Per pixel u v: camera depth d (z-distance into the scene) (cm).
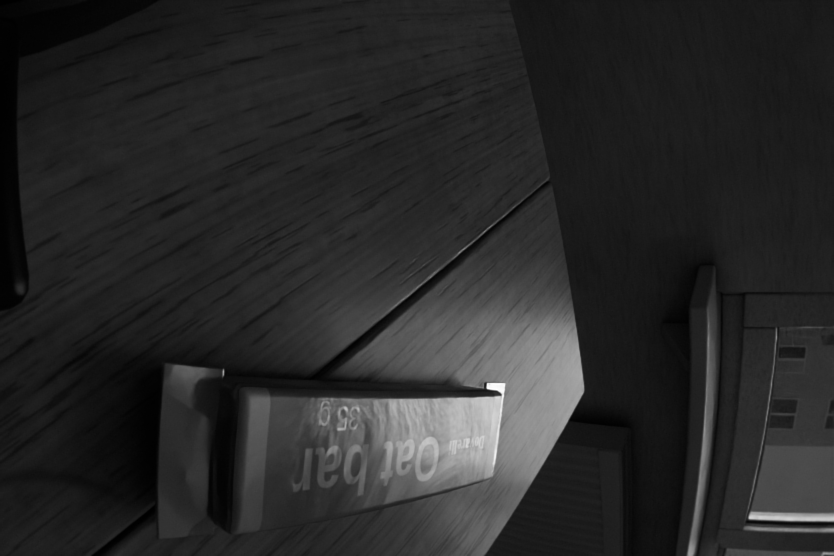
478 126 18.5
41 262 7.1
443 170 16.7
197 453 8.6
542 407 22.9
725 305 85.2
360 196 13.7
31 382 6.8
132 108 8.5
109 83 8.0
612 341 90.4
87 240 7.9
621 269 83.8
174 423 8.3
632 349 88.7
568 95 76.5
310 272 12.3
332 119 12.8
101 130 8.0
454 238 17.2
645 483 99.2
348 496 10.8
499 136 19.7
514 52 21.1
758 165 64.0
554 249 23.8
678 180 72.3
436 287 16.3
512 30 21.0
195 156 9.7
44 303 7.1
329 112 12.7
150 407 8.8
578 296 90.6
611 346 90.9
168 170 9.2
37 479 6.6
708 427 78.3
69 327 7.5
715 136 66.2
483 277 18.6
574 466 94.5
